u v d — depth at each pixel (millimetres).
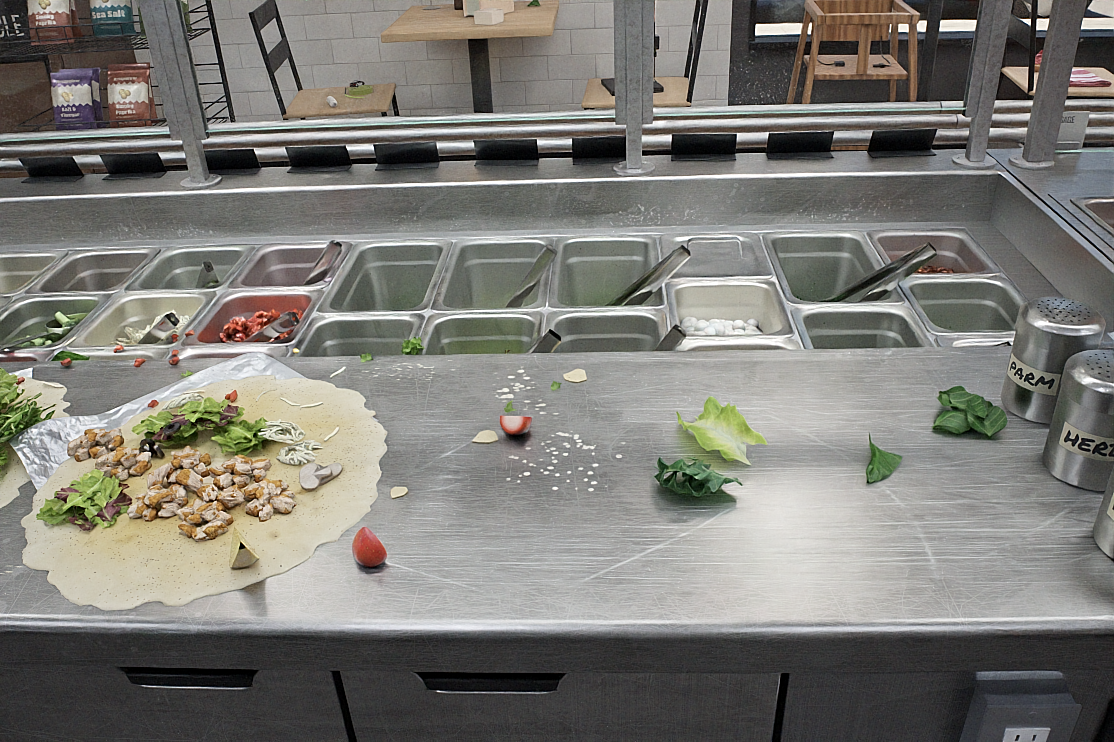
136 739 780
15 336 1357
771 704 719
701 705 723
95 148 1743
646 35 1388
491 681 720
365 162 4126
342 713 750
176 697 748
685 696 719
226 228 1547
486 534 740
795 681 705
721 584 679
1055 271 1256
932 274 1317
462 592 684
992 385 897
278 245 1518
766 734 738
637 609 662
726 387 916
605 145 1545
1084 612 637
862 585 671
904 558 694
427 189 1497
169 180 1573
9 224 1560
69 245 1562
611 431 858
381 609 672
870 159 1507
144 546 739
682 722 734
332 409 907
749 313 1334
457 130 1700
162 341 1325
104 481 793
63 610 682
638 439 845
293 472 819
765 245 1428
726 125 1670
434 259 1509
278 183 1529
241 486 797
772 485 778
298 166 1598
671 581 685
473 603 674
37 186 1585
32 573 719
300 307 1366
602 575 693
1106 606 640
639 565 701
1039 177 1405
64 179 1605
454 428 874
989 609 644
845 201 1475
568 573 697
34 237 1570
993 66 1383
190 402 893
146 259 1494
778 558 701
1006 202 1411
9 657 690
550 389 927
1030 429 831
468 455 835
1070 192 1344
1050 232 1268
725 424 820
